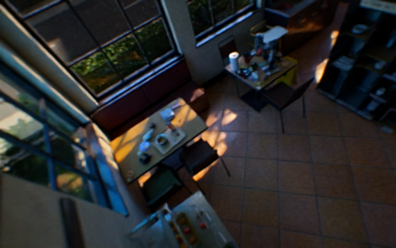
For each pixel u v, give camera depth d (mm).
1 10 1685
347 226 2126
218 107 3500
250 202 2484
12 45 1865
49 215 985
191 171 2404
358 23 2396
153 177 2463
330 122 2867
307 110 3068
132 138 2576
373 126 2693
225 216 2454
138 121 3123
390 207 2139
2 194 830
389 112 2673
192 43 3016
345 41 2614
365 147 2557
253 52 3027
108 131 3037
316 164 2571
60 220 1030
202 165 2178
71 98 2489
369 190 2272
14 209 836
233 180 2694
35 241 829
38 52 2009
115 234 1423
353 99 2895
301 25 3458
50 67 2150
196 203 1781
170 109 2642
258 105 3302
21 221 830
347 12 2153
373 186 2287
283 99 2712
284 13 3133
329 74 3048
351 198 2266
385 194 2217
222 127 3236
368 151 2520
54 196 1104
